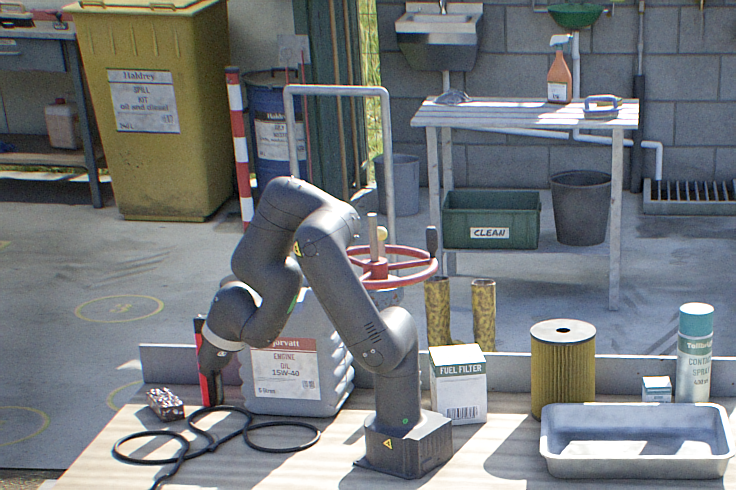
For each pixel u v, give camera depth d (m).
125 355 5.253
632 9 7.126
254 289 2.316
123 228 6.796
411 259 6.379
